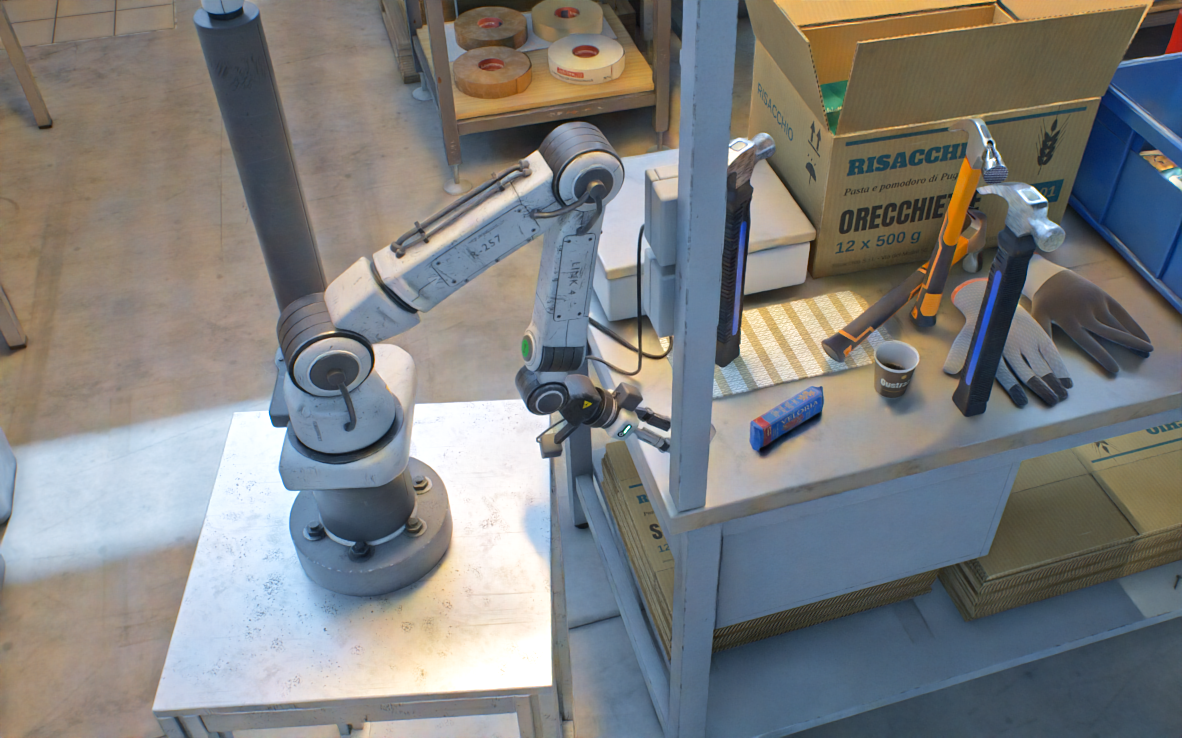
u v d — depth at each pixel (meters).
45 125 3.466
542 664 1.132
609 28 3.493
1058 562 1.932
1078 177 1.730
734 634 1.902
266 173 1.001
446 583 1.202
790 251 1.545
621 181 1.025
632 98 3.243
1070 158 1.604
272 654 1.136
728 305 1.413
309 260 1.083
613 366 1.477
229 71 0.930
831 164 1.488
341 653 1.138
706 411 1.200
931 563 1.677
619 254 1.483
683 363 1.140
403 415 1.127
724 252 1.359
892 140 1.490
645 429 1.276
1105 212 1.679
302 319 1.020
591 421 1.246
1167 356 1.516
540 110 3.178
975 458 1.418
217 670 1.122
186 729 1.132
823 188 1.522
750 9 1.602
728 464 1.362
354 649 1.142
